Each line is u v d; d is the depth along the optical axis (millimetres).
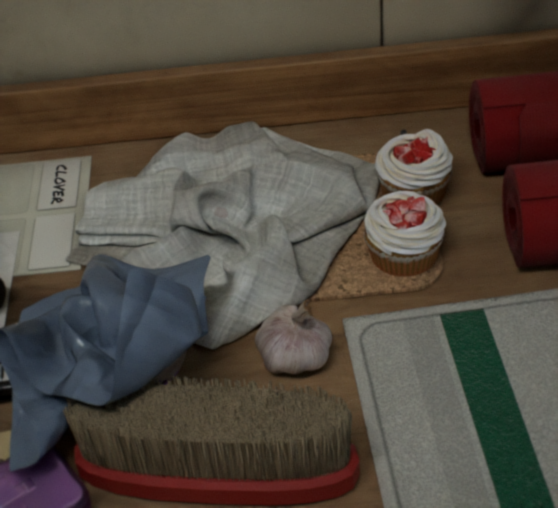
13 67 1029
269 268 874
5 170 1054
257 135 1037
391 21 1021
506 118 945
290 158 1019
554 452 760
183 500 754
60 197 1015
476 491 742
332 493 744
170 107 1048
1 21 996
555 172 865
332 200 944
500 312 861
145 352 731
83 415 733
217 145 1050
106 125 1058
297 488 736
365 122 1066
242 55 1036
